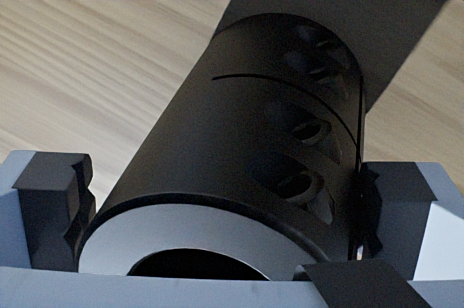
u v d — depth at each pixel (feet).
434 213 0.283
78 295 0.167
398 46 0.439
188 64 0.492
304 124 0.322
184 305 0.165
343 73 0.400
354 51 0.451
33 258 0.306
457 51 0.429
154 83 0.510
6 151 0.599
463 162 0.479
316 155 0.296
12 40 0.520
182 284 0.178
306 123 0.321
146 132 0.541
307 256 0.246
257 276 0.357
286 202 0.253
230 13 0.458
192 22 0.470
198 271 0.356
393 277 0.175
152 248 0.265
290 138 0.294
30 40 0.516
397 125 0.477
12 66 0.536
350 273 0.180
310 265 0.187
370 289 0.168
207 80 0.354
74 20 0.494
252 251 0.251
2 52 0.530
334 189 0.289
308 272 0.181
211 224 0.248
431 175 0.310
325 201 0.264
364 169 0.329
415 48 0.437
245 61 0.364
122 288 0.173
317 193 0.260
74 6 0.486
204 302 0.167
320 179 0.267
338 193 0.290
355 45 0.448
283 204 0.251
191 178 0.255
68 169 0.308
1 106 0.567
